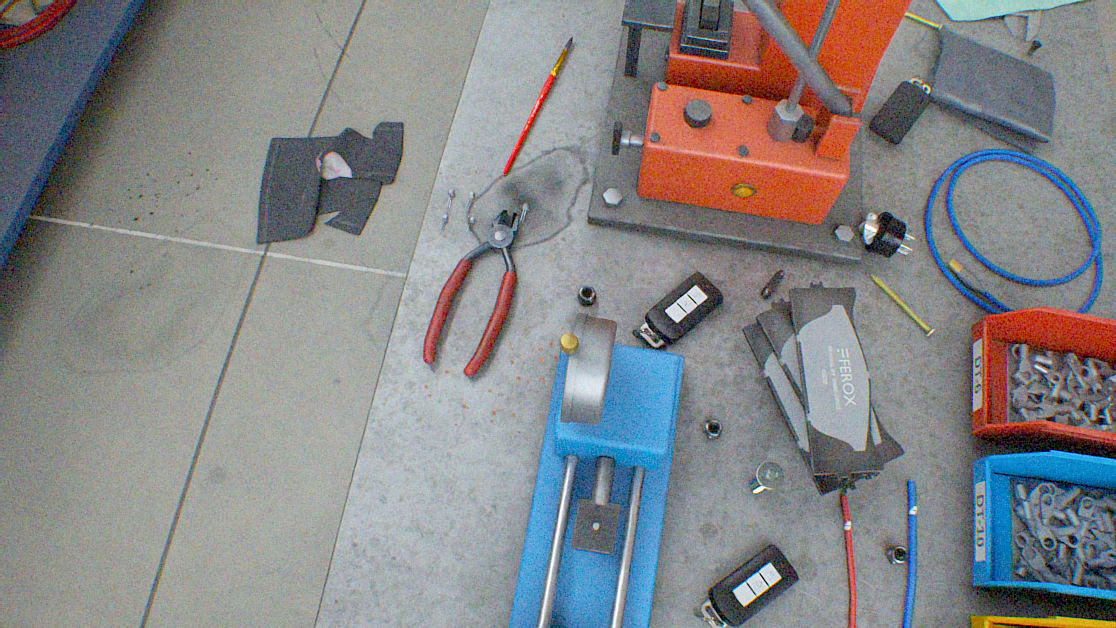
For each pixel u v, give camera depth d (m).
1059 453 0.528
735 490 0.591
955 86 0.725
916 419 0.614
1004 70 0.736
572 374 0.447
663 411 0.513
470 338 0.639
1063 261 0.676
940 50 0.775
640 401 0.516
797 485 0.593
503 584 0.561
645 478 0.565
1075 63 0.774
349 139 1.705
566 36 0.771
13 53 1.616
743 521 0.581
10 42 1.601
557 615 0.525
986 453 0.603
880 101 0.745
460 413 0.613
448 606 0.554
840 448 0.524
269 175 1.686
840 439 0.527
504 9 0.785
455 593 0.558
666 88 0.619
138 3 1.701
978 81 0.726
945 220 0.691
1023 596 0.557
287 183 1.677
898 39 0.779
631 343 0.639
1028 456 0.537
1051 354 0.623
